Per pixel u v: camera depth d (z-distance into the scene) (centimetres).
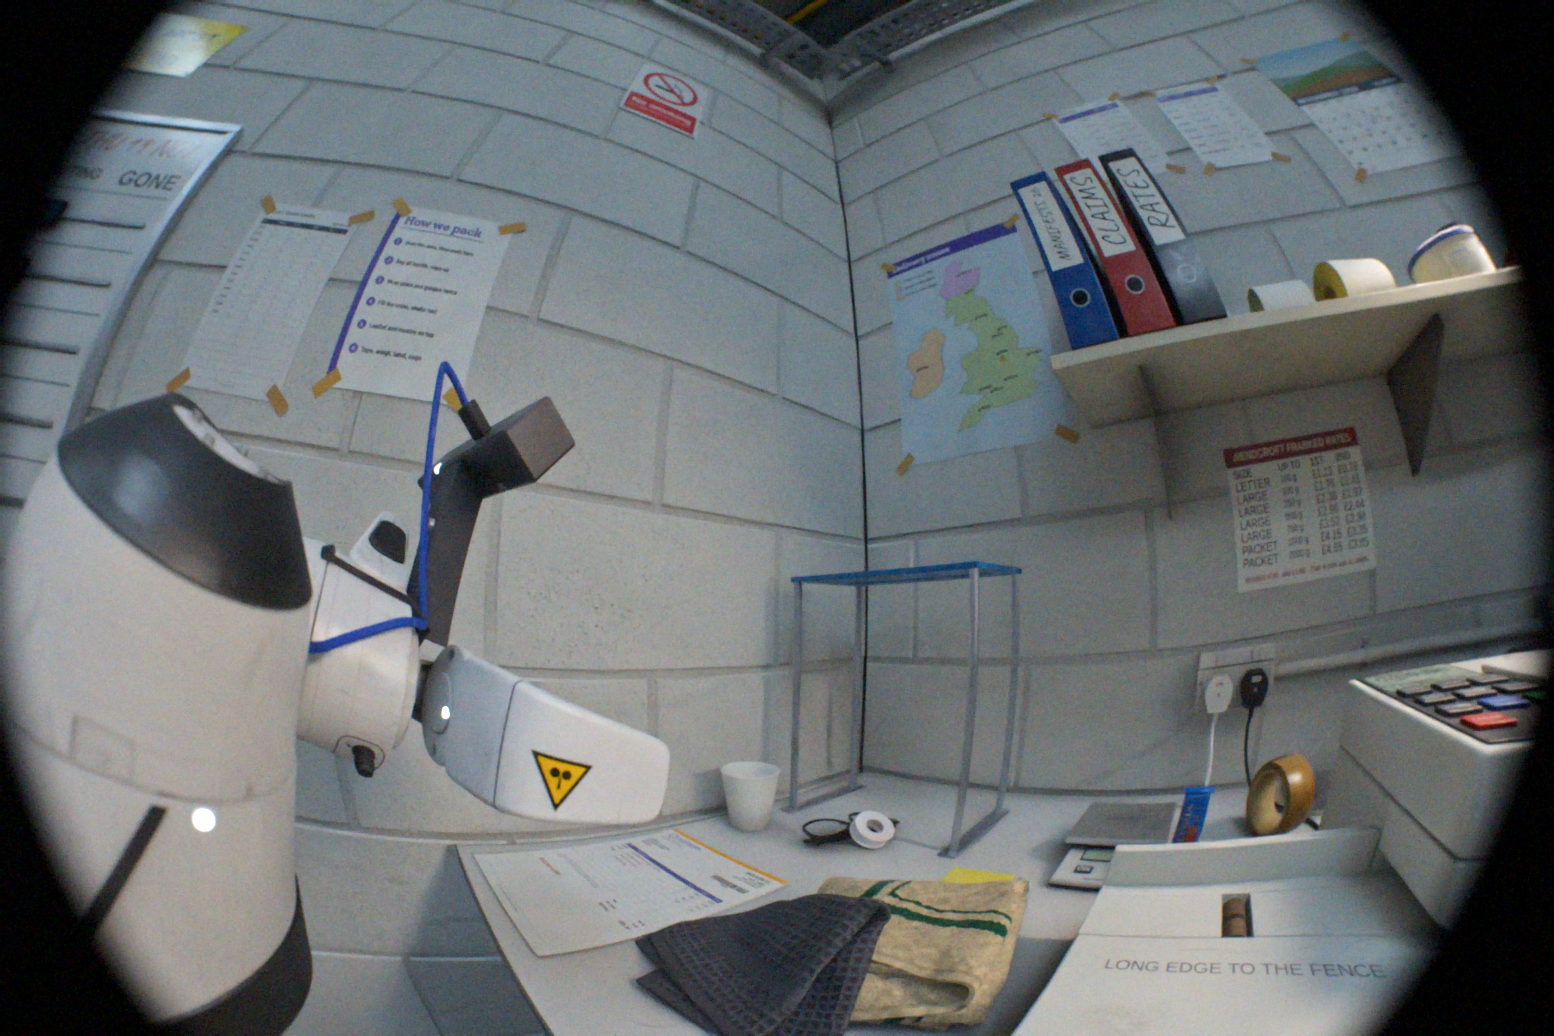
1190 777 42.7
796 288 95.4
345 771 33.8
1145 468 58.4
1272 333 26.7
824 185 110.9
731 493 78.2
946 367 88.6
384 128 35.9
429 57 37.0
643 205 71.8
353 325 39.6
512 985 37.0
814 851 53.5
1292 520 35.9
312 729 10.4
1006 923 22.8
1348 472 26.5
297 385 34.3
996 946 20.4
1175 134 41.8
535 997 18.3
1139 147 49.8
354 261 38.3
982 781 71.6
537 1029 35.2
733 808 61.2
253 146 18.2
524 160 55.8
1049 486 71.6
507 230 54.8
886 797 72.9
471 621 49.9
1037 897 32.5
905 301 97.0
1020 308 76.5
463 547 20.0
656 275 72.7
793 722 71.7
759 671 78.1
